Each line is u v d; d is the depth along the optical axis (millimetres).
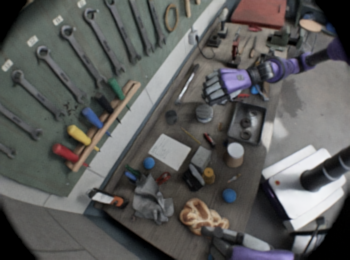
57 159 519
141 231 759
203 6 1132
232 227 700
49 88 431
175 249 695
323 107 1851
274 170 1453
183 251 685
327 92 1948
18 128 384
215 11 1481
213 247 457
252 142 851
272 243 1284
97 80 551
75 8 414
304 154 1465
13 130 374
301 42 1118
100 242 562
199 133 981
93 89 567
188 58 1261
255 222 1405
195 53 1319
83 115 523
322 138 1663
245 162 843
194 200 729
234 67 1202
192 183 812
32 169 447
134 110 878
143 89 827
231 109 1029
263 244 386
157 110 1058
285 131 1799
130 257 578
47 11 353
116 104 651
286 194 1237
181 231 731
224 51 1339
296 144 1696
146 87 909
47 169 494
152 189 857
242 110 1009
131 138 933
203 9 1148
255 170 812
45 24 363
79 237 501
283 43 1206
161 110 1107
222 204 760
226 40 1416
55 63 414
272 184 1301
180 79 1221
